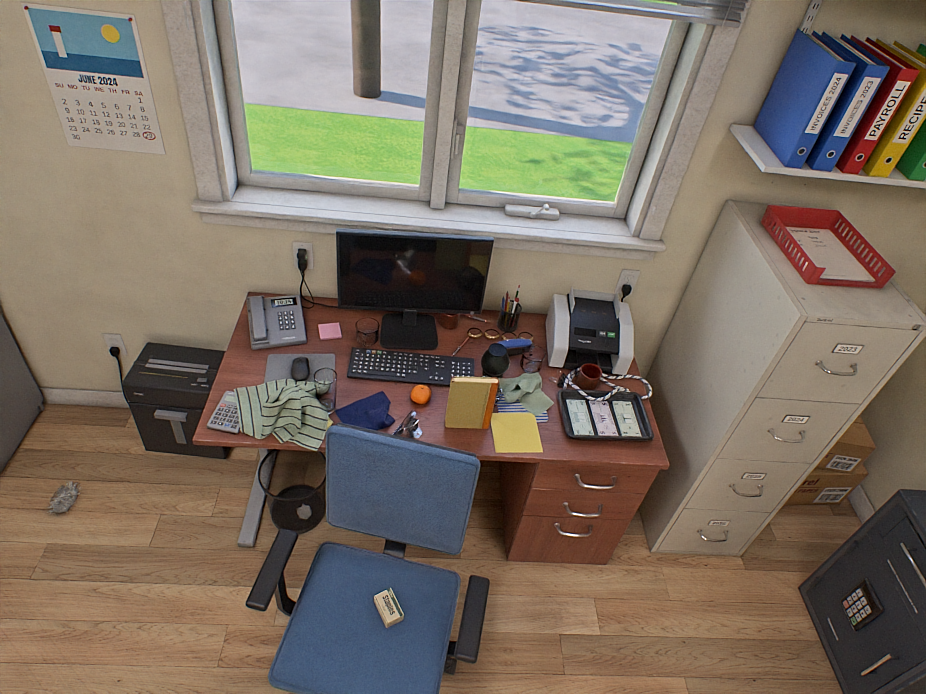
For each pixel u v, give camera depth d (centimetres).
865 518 281.0
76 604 219.2
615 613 239.1
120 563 231.5
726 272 213.3
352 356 218.4
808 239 201.3
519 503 228.9
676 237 227.7
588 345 222.0
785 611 247.7
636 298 247.0
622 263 235.2
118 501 249.7
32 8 171.9
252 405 197.5
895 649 204.8
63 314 246.9
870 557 218.2
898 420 267.8
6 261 229.1
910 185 181.2
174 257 229.4
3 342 243.6
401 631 179.8
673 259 234.4
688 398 234.9
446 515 177.9
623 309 232.1
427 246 206.3
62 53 180.1
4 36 176.8
